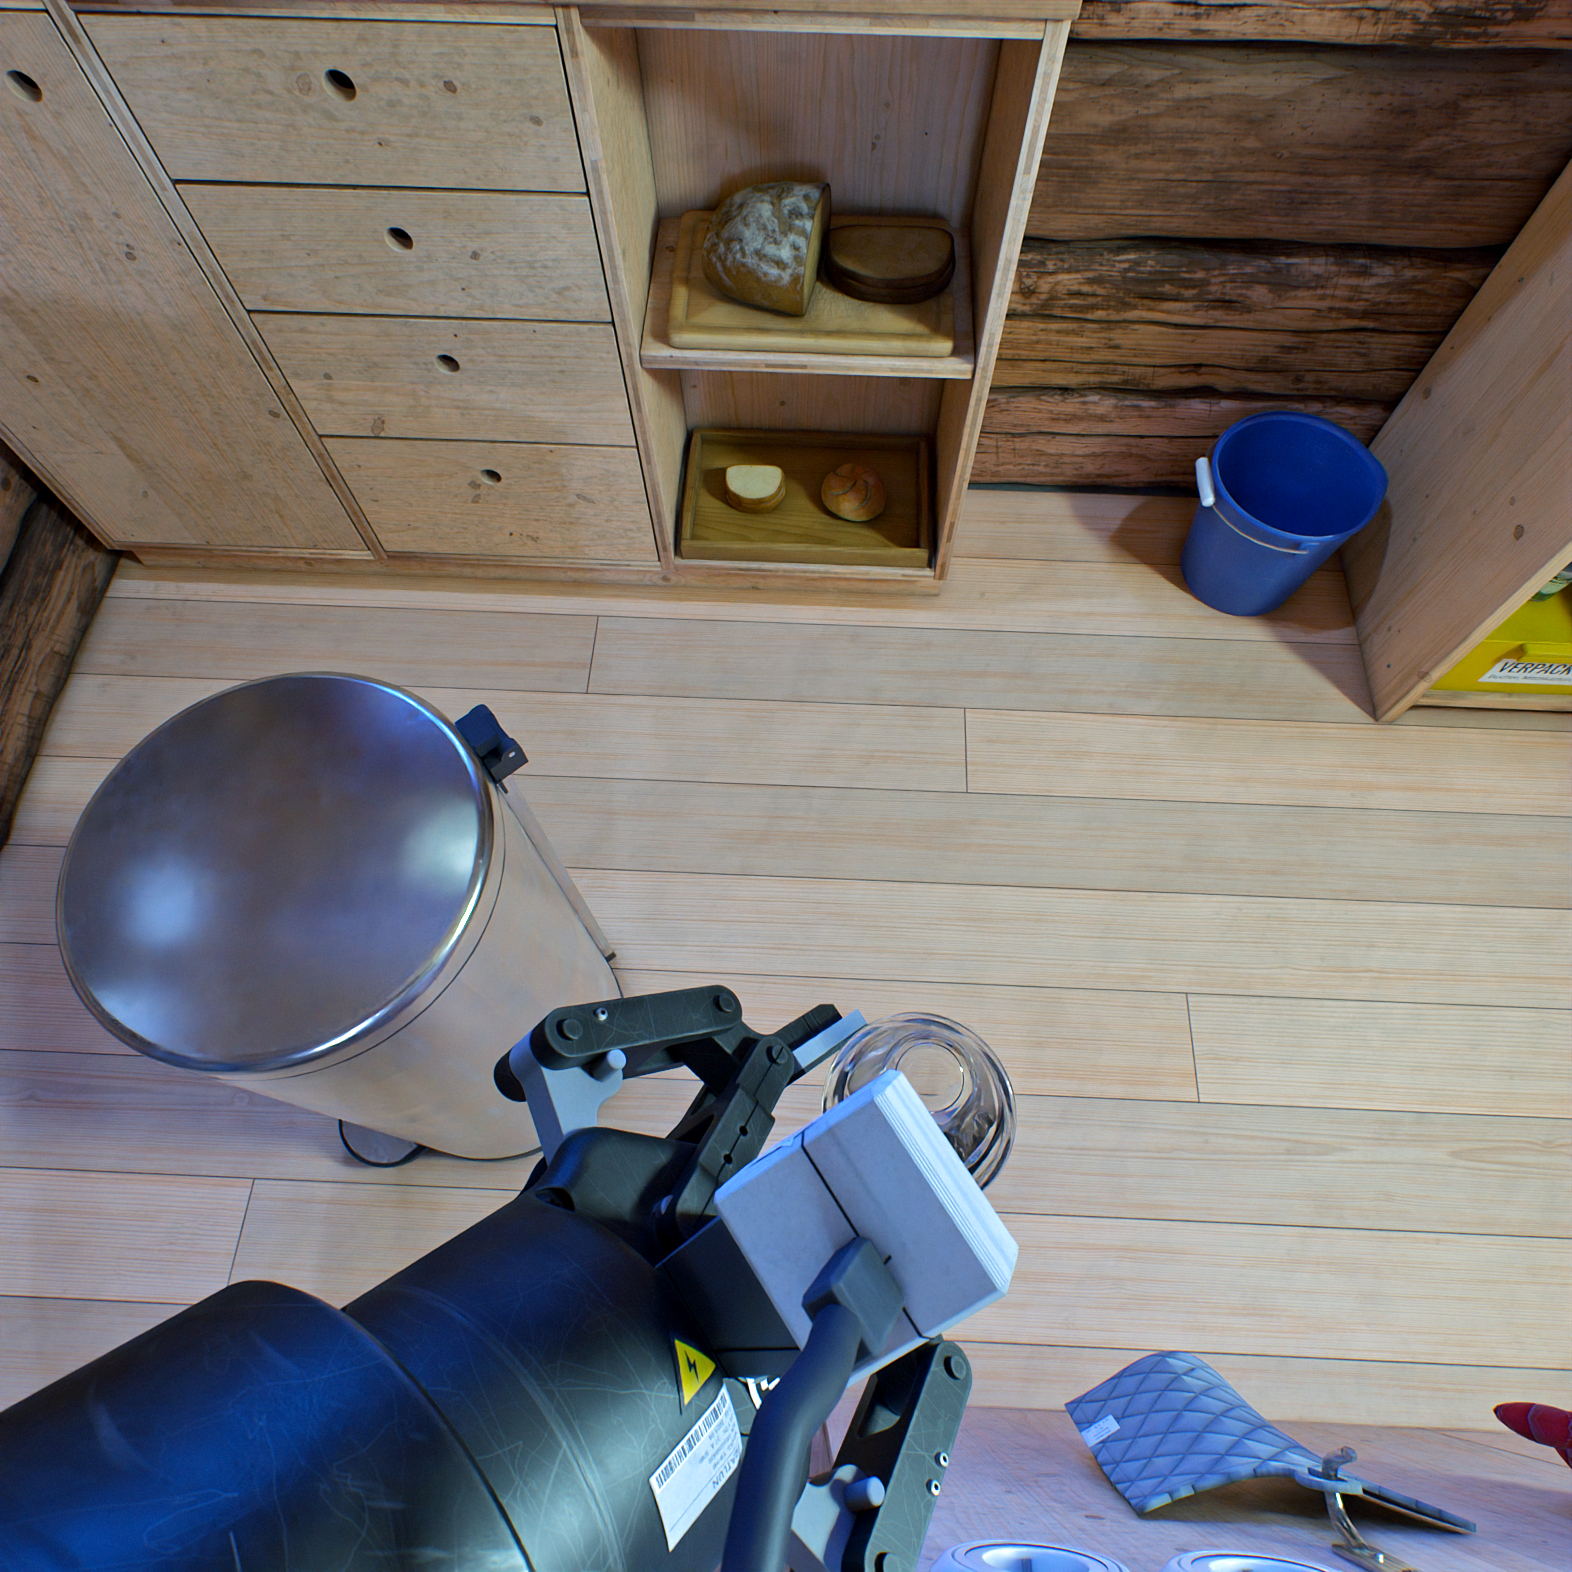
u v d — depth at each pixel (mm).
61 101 908
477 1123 986
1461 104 1108
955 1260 156
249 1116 1245
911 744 1465
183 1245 1185
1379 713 1475
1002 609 1564
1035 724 1480
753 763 1451
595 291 1064
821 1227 163
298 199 984
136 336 1143
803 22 825
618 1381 163
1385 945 1343
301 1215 1199
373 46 856
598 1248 181
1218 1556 431
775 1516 112
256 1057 655
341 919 688
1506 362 1228
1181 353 1408
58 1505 115
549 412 1221
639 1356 167
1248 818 1419
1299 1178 1221
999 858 1392
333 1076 708
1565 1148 1237
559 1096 225
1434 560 1357
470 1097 901
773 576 1544
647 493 1359
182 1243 1186
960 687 1505
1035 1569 425
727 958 1331
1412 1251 1188
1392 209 1212
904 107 1110
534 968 855
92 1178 1215
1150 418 1515
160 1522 115
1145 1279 1175
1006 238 990
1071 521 1635
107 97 903
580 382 1177
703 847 1397
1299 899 1369
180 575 1583
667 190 1207
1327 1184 1219
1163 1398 701
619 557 1469
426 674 1510
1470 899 1370
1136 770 1449
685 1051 267
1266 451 1502
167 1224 1194
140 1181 1214
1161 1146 1236
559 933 925
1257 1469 579
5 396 1234
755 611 1560
